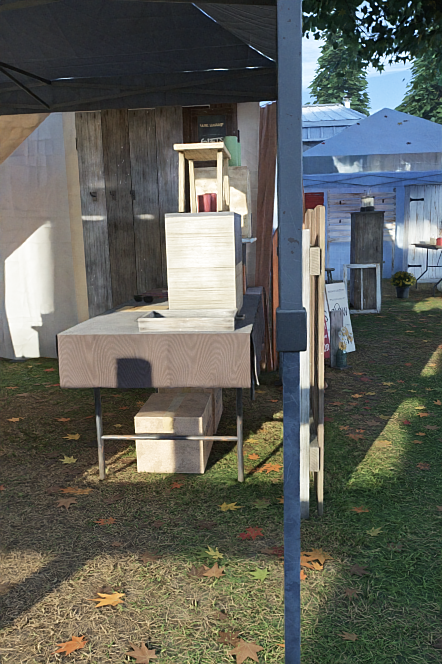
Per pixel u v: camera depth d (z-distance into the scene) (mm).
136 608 1604
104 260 3783
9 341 4813
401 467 2488
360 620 1529
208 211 2494
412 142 8199
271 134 3745
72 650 1447
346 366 4288
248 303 2859
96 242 3766
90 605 1624
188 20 3190
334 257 11106
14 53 3428
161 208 3682
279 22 729
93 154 3660
